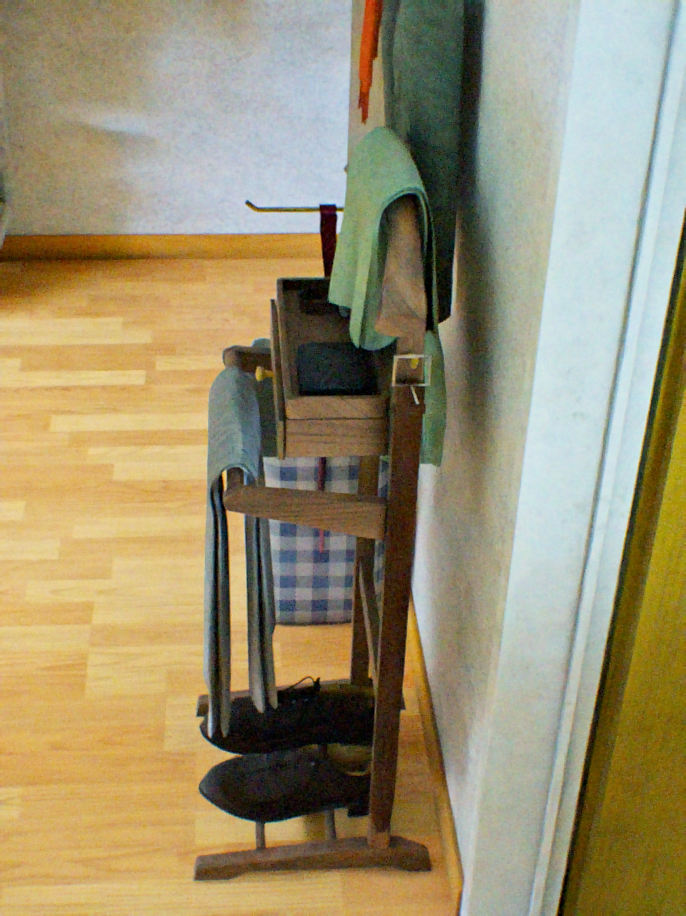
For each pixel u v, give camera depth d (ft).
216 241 12.606
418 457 5.504
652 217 4.485
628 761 5.934
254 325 11.693
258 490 5.641
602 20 4.141
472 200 6.113
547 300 4.672
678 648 5.564
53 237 12.466
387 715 6.323
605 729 5.949
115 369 11.037
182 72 11.735
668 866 6.323
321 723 7.389
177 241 12.577
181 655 8.308
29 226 12.427
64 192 12.268
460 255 6.461
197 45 11.614
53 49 11.542
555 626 5.522
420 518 8.043
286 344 5.824
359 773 7.164
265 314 11.858
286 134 12.117
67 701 7.963
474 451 6.193
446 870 7.036
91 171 12.176
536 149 4.826
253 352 6.569
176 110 11.920
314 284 6.342
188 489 9.714
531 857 6.323
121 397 10.693
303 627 8.546
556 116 4.441
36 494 9.617
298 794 6.970
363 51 7.669
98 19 11.430
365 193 5.491
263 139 12.127
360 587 7.314
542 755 5.943
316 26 11.598
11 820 7.233
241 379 6.275
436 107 5.833
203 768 7.568
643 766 5.951
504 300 5.445
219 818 7.282
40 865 6.999
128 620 8.556
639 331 4.769
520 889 6.449
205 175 12.277
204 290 12.192
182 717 7.882
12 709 7.898
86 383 10.849
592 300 4.686
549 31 4.597
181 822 7.253
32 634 8.426
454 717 6.925
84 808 7.313
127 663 8.238
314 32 11.626
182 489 9.712
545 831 6.172
